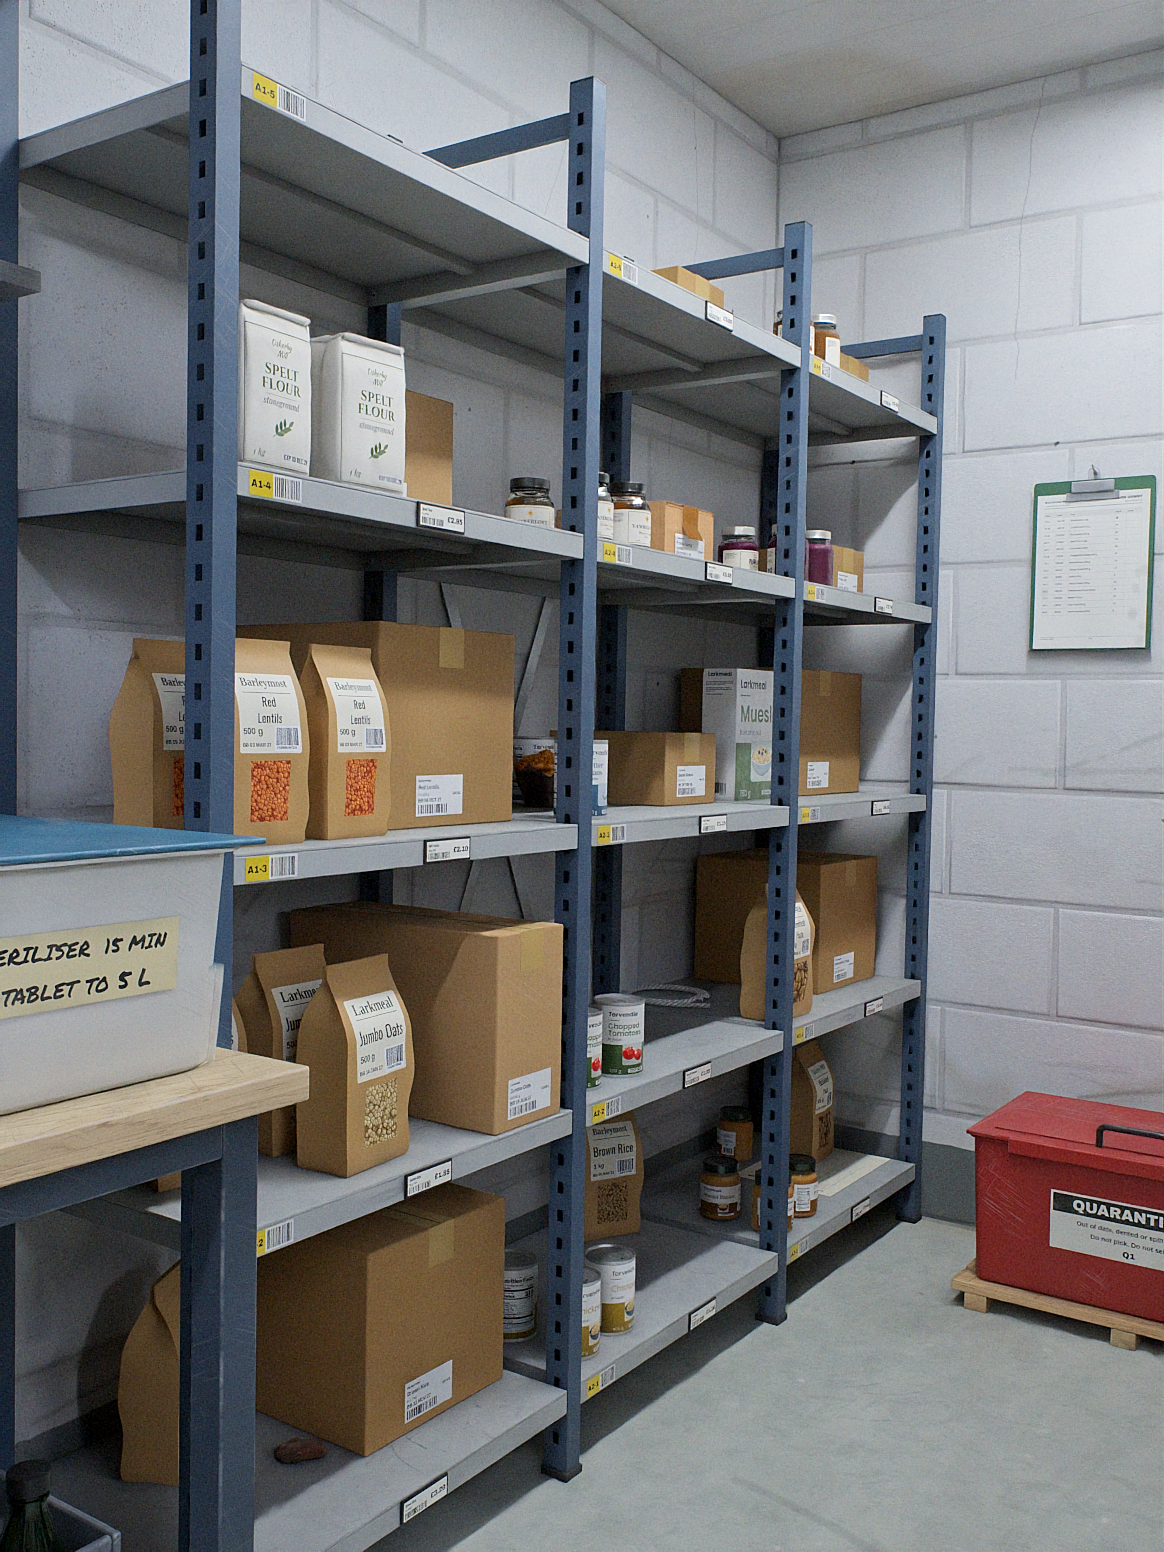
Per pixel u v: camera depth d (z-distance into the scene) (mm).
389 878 2107
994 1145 2500
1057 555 2784
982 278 2877
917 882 2960
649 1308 2191
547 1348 1935
